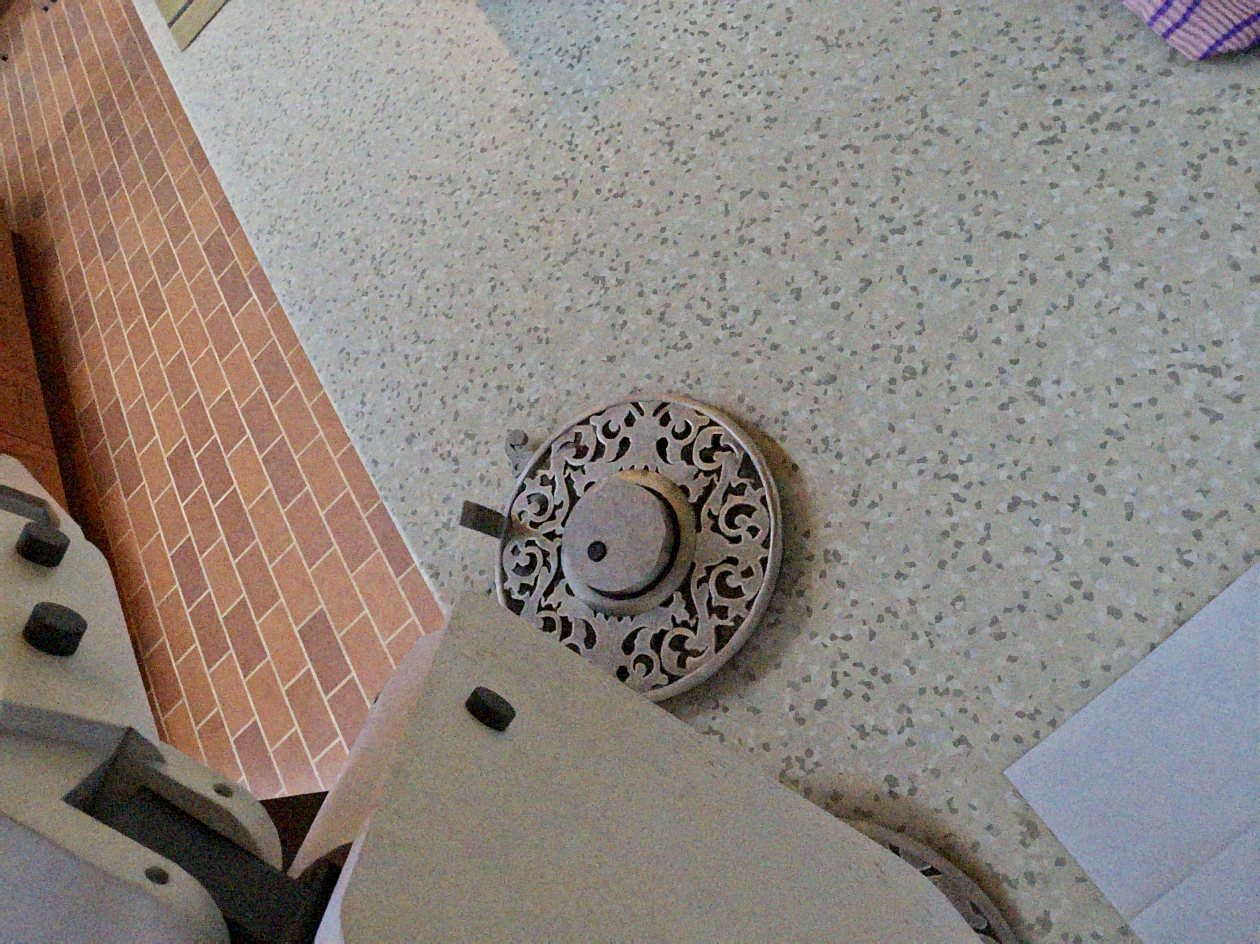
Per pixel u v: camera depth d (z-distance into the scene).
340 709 1.496
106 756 0.055
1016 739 0.211
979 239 0.251
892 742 0.224
